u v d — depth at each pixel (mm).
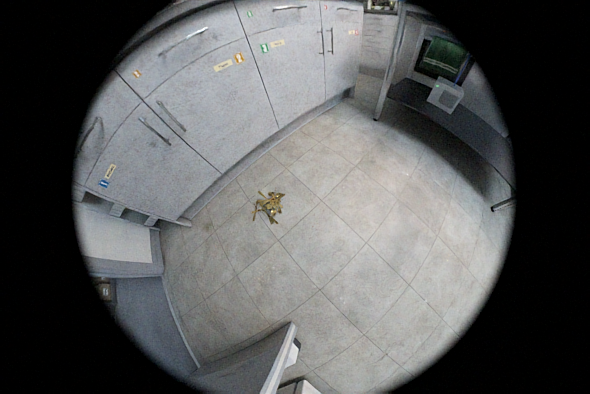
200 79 338
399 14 222
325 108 1038
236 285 560
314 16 353
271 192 743
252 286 548
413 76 880
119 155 257
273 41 384
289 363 257
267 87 550
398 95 675
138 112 246
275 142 947
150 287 598
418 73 813
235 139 644
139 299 546
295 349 324
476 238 344
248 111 582
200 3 126
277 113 708
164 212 561
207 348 380
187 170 547
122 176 299
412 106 598
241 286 554
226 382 146
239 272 591
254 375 161
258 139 752
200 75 328
